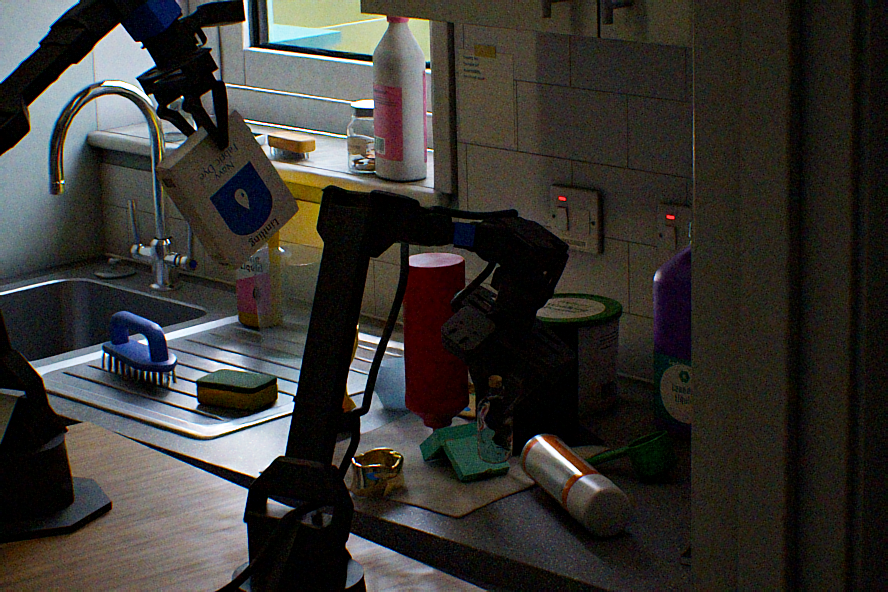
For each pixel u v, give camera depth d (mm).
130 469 2748
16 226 3861
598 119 3152
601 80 3135
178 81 2684
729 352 1246
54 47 2593
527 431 2970
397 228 2178
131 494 2660
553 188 3219
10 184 3840
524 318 2528
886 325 1194
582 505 2583
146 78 2718
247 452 2928
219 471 2879
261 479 2178
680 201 3079
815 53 1168
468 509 2697
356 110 3516
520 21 2777
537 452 2735
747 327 1219
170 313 3683
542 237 2447
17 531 2521
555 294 3131
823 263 1190
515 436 2950
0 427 2546
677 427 2926
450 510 2695
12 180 3842
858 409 1200
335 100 3845
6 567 2441
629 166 3129
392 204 2185
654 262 3131
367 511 2704
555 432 2963
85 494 2636
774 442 1221
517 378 2543
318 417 2163
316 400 2165
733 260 1232
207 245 2748
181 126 2753
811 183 1186
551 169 3231
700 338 1258
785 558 1232
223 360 3344
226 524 2556
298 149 3622
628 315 3182
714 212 1235
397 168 3448
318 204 3587
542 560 2535
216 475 2885
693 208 1252
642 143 3106
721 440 1261
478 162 3328
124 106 3984
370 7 2954
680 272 2883
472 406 3031
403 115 3426
